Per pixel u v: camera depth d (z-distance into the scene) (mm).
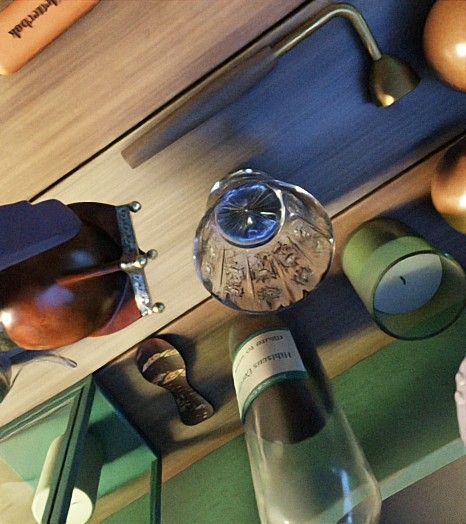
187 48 405
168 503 522
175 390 512
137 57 404
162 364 500
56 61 400
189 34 402
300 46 412
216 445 542
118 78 408
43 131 416
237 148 436
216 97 400
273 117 429
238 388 417
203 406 521
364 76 425
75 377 498
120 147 426
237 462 510
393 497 702
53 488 383
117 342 489
